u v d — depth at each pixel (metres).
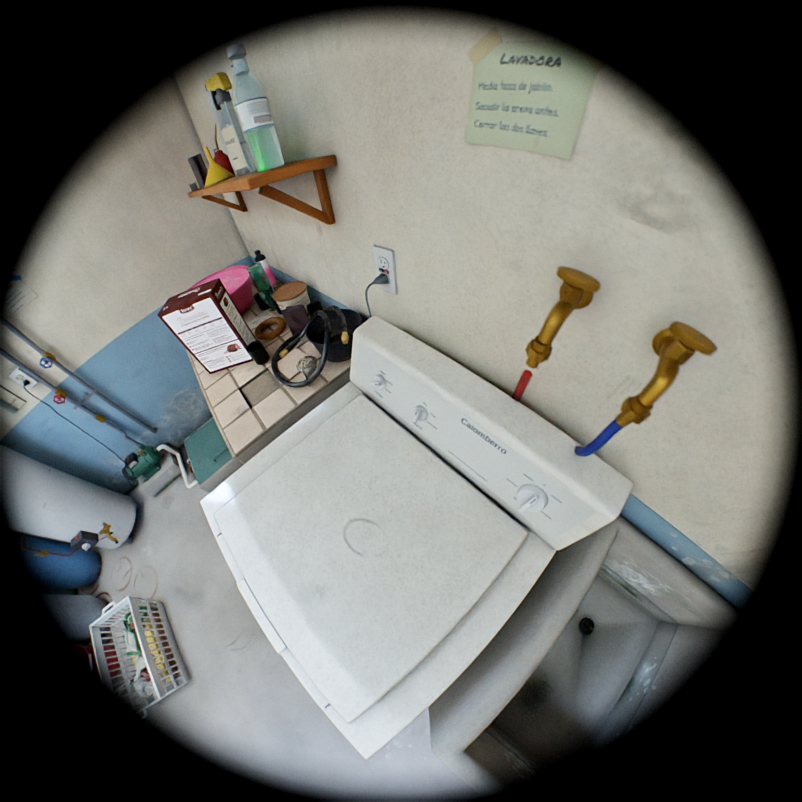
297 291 0.835
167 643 0.880
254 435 0.634
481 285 0.394
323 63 0.251
